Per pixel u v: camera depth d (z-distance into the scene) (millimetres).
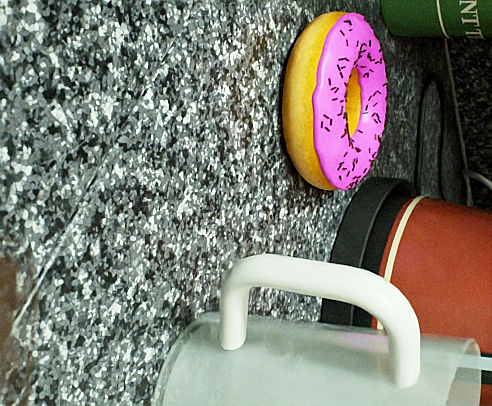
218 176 334
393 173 580
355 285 240
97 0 246
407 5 495
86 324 261
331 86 362
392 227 481
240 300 275
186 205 313
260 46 356
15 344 229
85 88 247
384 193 493
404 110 589
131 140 273
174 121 297
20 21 216
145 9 271
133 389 292
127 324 284
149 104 281
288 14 380
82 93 246
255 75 355
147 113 280
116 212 270
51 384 247
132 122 273
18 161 223
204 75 314
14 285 226
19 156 223
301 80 363
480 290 439
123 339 282
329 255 472
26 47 220
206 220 329
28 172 227
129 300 283
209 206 330
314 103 361
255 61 353
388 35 533
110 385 278
